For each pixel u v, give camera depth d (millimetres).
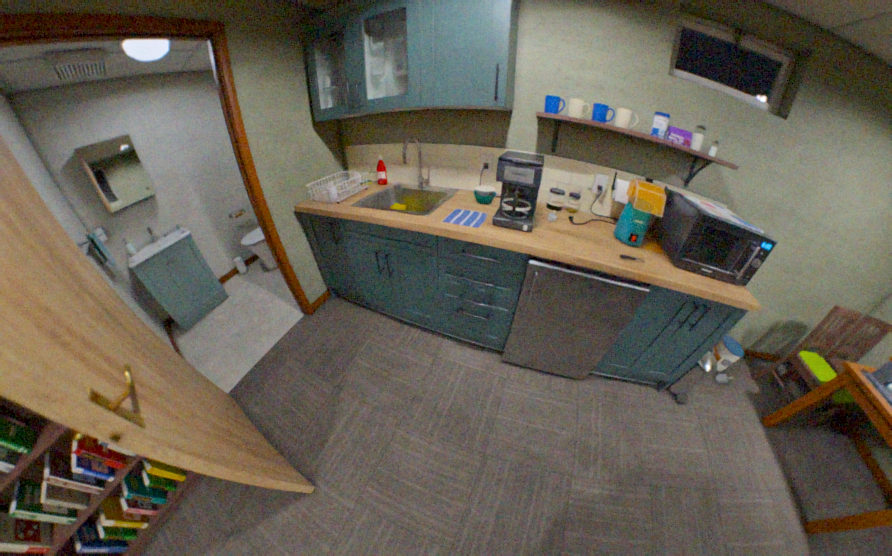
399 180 1622
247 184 1027
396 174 1600
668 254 854
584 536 587
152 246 1125
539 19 758
